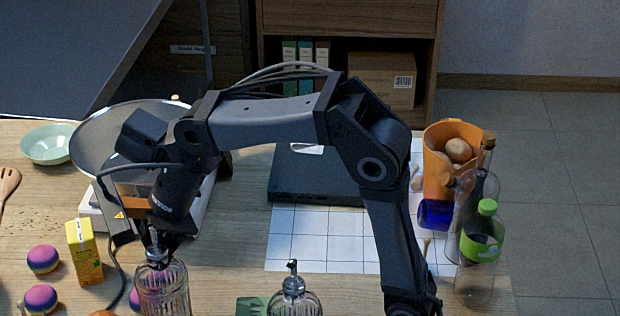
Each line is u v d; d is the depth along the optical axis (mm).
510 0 3104
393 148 943
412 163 1559
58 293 1281
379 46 3079
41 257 1290
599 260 2545
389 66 2958
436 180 1385
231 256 1351
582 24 3156
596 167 2935
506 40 3215
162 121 1100
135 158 1093
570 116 3203
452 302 1269
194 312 1250
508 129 3129
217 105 1055
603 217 2712
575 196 2803
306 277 1312
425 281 1072
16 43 1946
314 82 3132
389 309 1090
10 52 1910
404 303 1083
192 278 1309
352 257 1348
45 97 1752
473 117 3194
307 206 1452
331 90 947
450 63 3294
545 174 2900
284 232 1398
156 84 2734
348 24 2715
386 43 3099
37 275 1313
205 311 1252
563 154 2998
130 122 1077
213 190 1491
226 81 2973
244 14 2792
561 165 2944
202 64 2930
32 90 1775
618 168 2931
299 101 985
